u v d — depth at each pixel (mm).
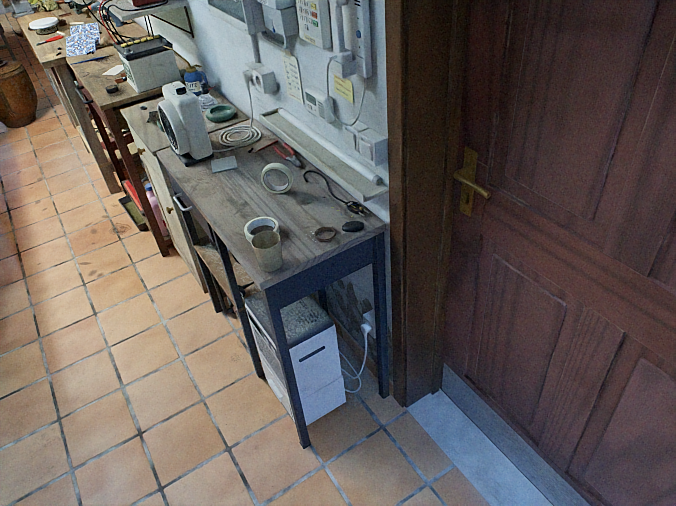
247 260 1404
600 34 897
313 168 1735
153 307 2524
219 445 1937
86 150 3837
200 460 1898
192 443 1953
